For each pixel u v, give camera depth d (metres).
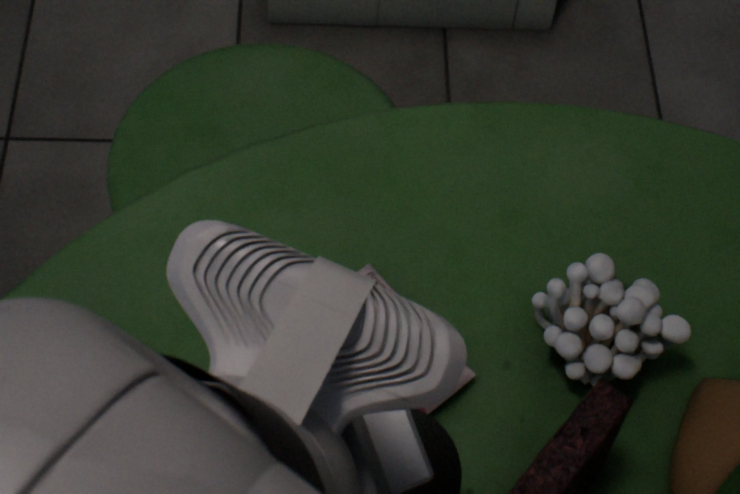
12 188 1.860
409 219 0.993
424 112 1.055
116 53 2.018
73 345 0.241
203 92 1.428
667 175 1.033
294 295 0.395
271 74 1.449
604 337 0.879
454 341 0.401
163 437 0.233
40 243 1.809
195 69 1.445
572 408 0.908
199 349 0.917
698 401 0.902
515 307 0.953
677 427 0.905
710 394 0.897
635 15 2.135
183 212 0.983
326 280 0.404
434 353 0.399
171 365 0.308
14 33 2.029
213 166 1.010
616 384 0.921
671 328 0.886
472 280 0.964
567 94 2.027
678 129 1.061
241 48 1.467
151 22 2.060
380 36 2.073
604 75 2.055
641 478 0.881
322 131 1.037
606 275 0.898
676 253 0.990
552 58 2.069
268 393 0.362
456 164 1.026
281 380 0.367
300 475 0.309
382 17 2.067
